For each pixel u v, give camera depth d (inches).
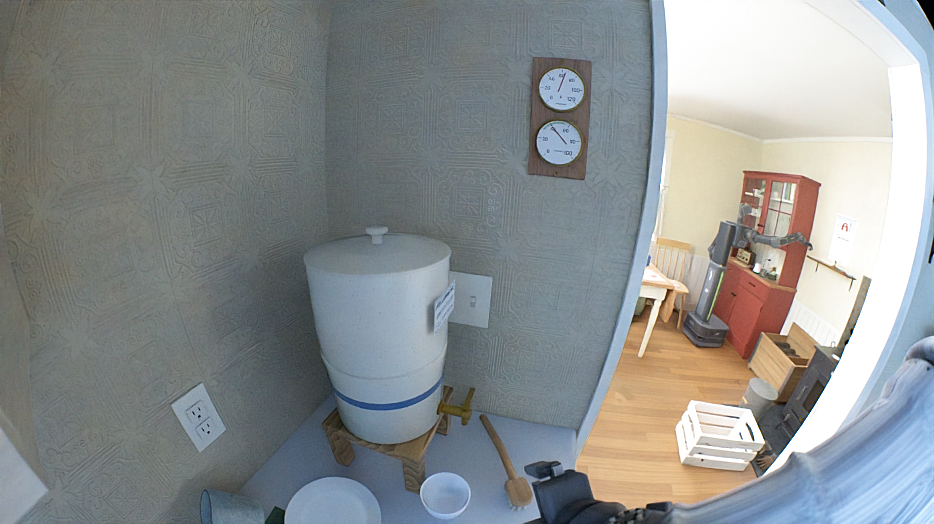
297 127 19.56
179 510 10.93
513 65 16.92
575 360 22.99
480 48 17.04
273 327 20.70
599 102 16.19
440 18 16.82
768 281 77.37
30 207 3.83
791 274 70.51
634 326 115.58
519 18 15.47
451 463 22.04
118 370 8.92
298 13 15.49
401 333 14.78
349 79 20.35
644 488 47.47
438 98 19.18
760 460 43.33
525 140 18.60
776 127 66.08
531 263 21.42
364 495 18.09
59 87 3.49
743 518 2.94
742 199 99.35
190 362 13.65
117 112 7.04
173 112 10.13
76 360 6.55
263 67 14.80
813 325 58.96
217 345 15.70
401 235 19.42
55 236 5.38
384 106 20.45
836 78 20.00
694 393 73.50
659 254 127.28
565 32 15.01
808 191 58.65
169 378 12.12
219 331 15.84
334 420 19.57
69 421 5.53
